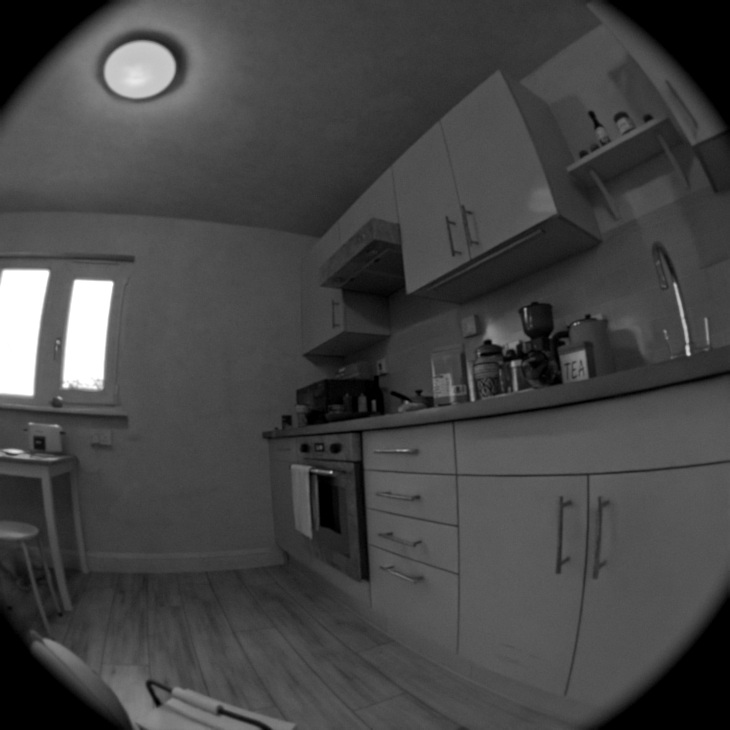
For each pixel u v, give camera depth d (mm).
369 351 2563
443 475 1044
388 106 1647
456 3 992
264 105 1571
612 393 591
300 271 2874
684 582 413
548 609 672
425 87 1509
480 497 914
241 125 1689
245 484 2382
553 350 1142
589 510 640
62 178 1691
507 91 1121
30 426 1549
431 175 1540
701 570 389
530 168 1078
